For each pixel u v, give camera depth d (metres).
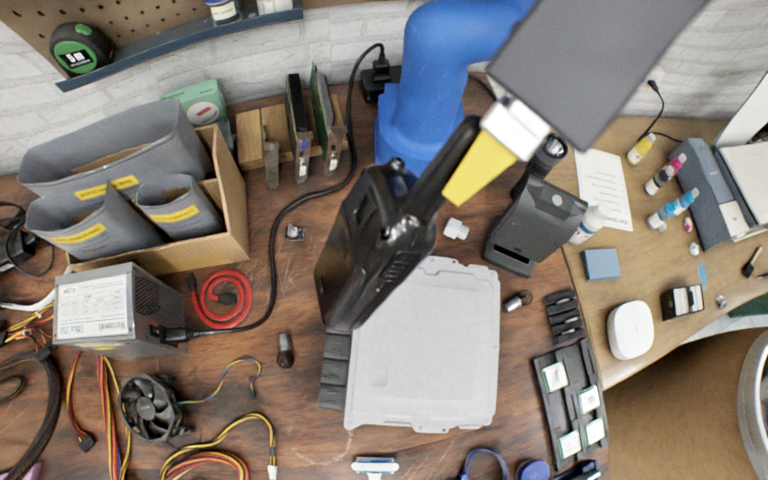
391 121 0.534
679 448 0.642
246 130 0.576
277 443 0.439
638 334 0.664
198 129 0.425
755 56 0.742
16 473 0.339
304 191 0.570
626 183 0.846
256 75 0.598
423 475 0.437
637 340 0.660
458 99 0.450
